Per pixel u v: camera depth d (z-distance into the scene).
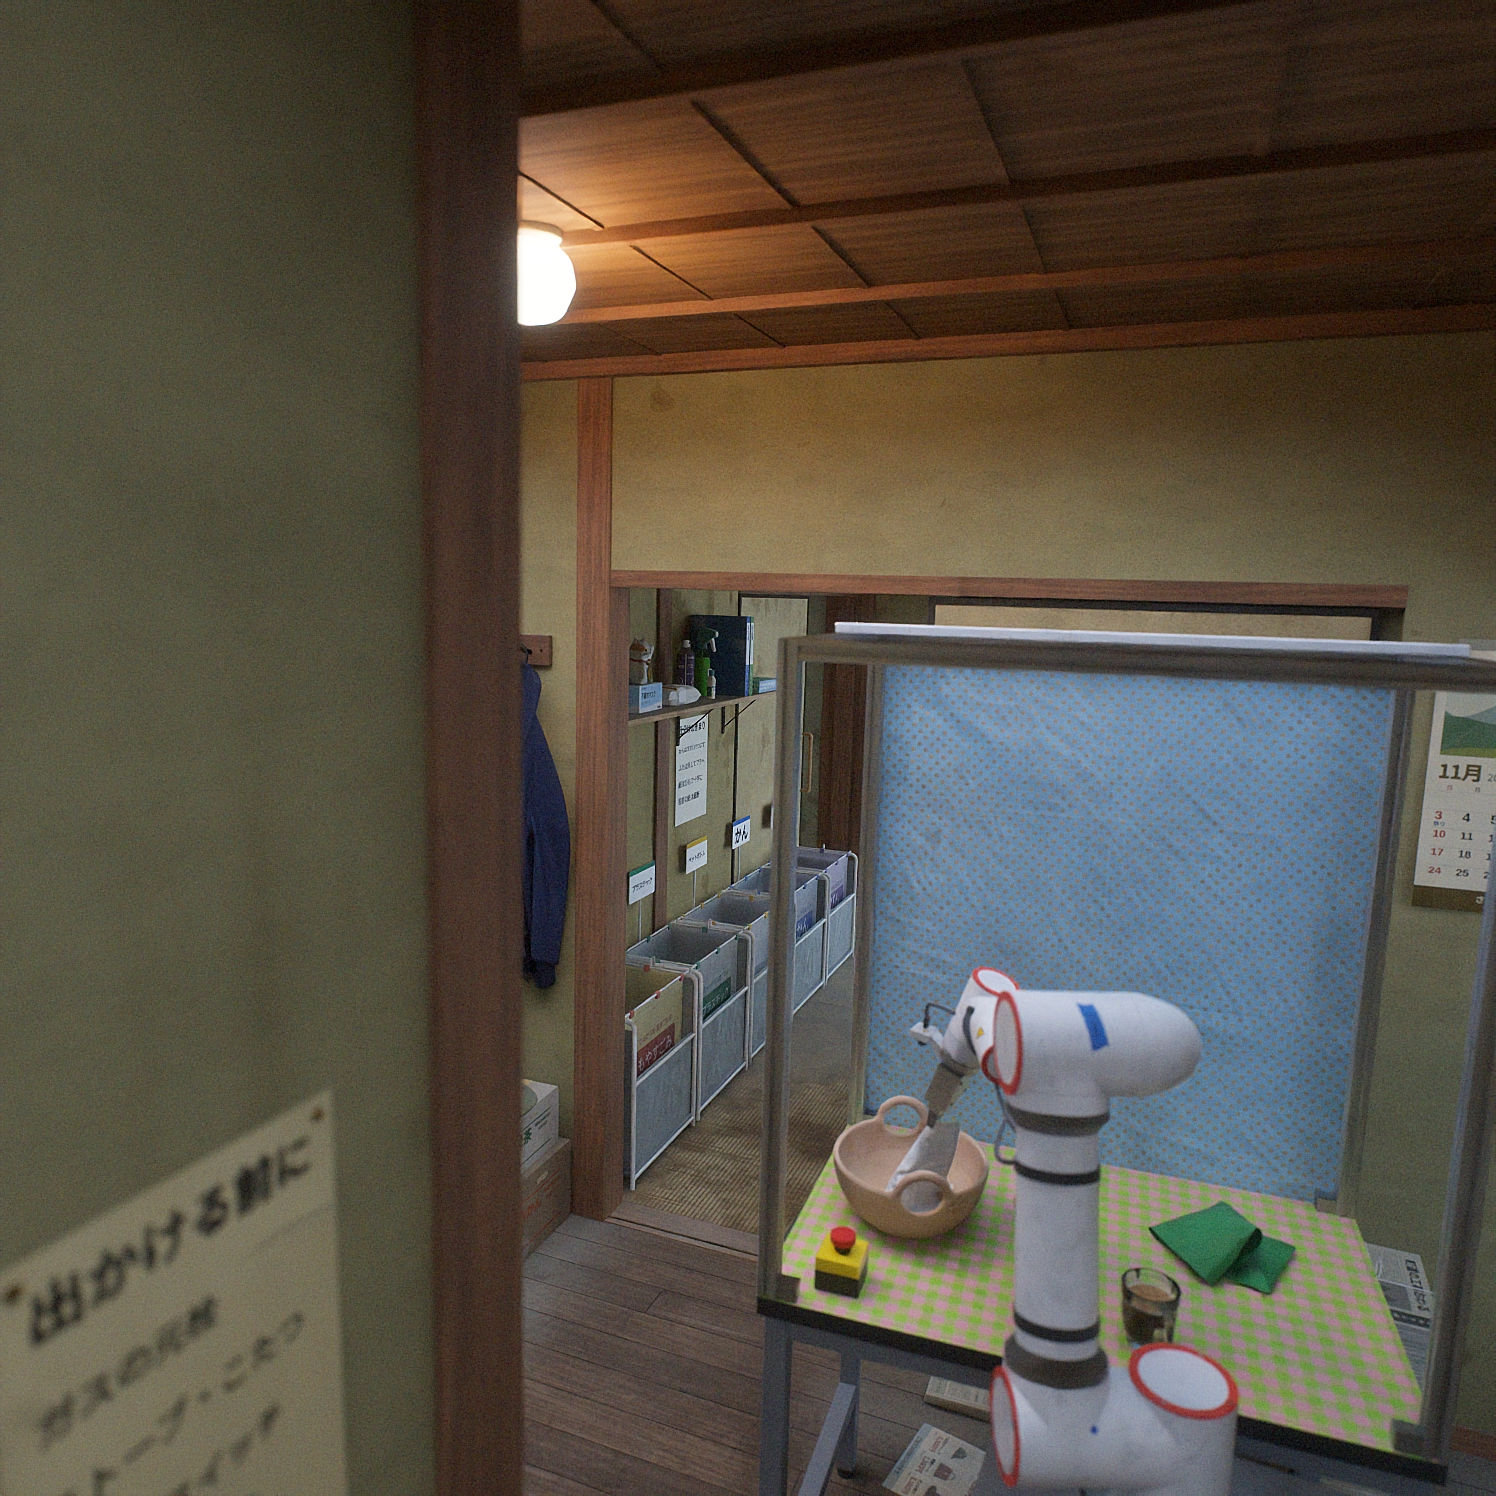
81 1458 0.523
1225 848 1.887
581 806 2.980
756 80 1.205
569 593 2.925
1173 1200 1.911
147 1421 0.558
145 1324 0.552
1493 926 1.242
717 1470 2.251
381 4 0.635
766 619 5.039
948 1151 1.821
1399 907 2.278
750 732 4.962
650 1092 3.373
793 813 1.507
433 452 0.694
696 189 1.602
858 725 6.503
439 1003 0.747
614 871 3.018
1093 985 1.991
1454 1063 2.276
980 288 1.999
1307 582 2.268
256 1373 0.625
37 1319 0.497
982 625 2.537
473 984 0.779
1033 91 1.266
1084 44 1.157
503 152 0.735
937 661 1.411
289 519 0.601
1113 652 1.340
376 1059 0.705
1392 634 2.261
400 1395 0.757
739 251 1.885
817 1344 1.606
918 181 1.548
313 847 0.638
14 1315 0.487
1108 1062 1.188
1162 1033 1.198
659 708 3.642
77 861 0.499
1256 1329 1.574
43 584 0.474
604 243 1.782
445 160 0.680
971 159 1.466
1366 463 2.202
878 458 2.570
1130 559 2.390
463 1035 0.772
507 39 0.729
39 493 0.469
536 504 2.929
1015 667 1.380
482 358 0.731
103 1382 0.532
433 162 0.670
